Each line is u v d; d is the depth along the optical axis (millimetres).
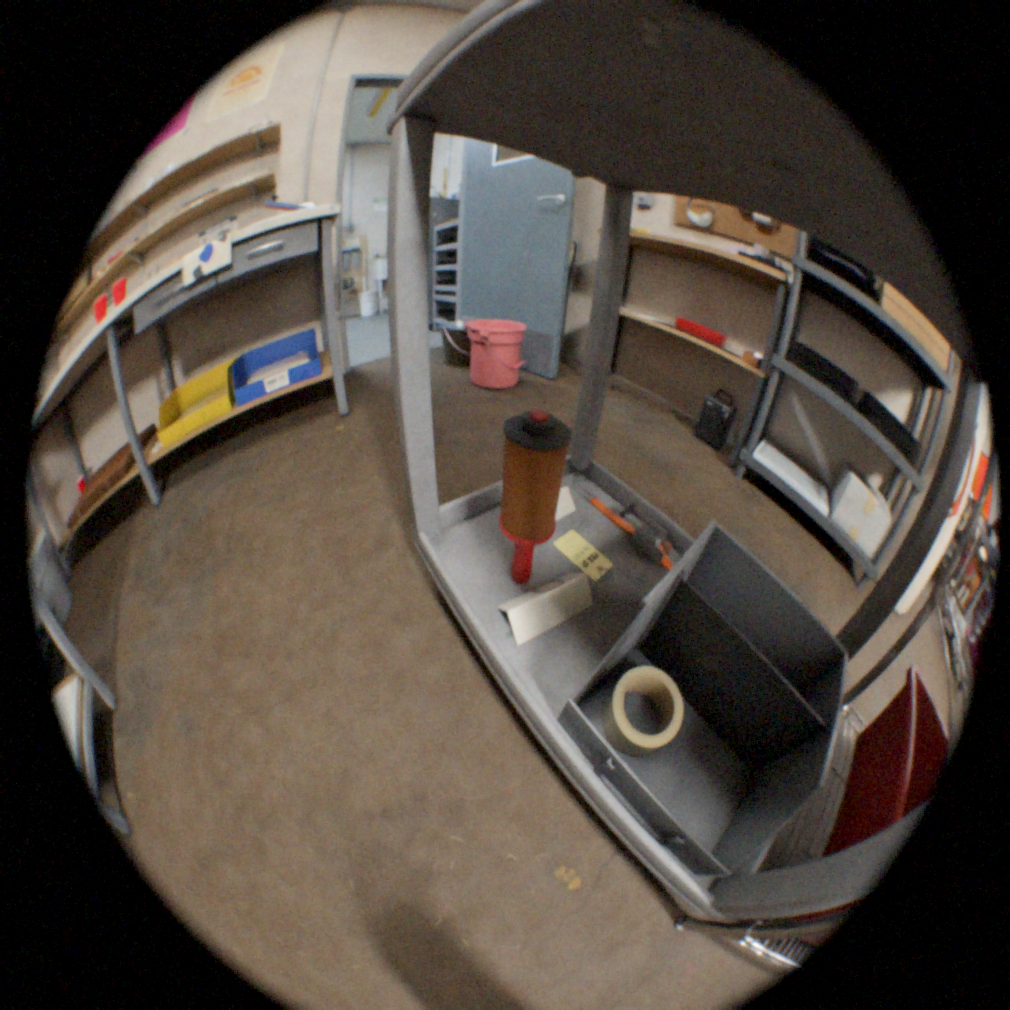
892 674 384
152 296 360
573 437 719
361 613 619
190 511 761
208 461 1013
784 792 170
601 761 294
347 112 709
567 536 611
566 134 221
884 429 526
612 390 1803
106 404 506
